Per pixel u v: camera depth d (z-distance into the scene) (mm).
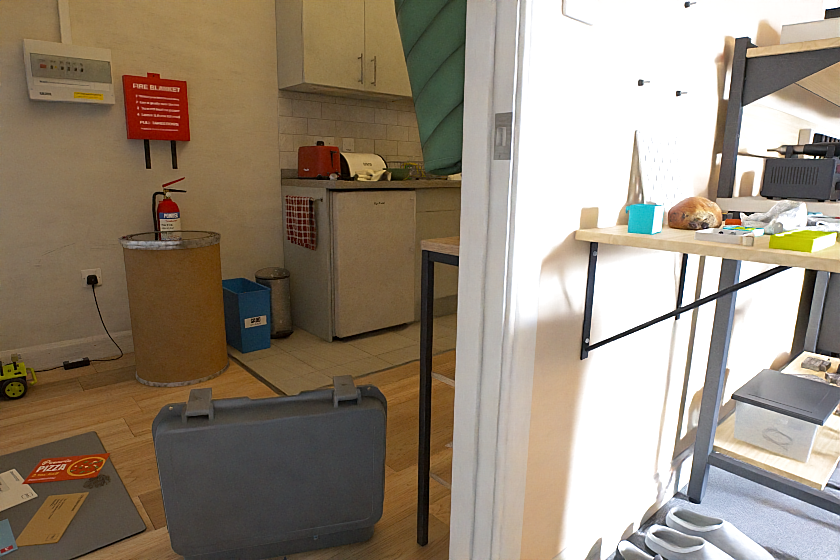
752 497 1527
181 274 2191
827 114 2083
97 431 1862
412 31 952
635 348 1213
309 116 3132
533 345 896
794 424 1576
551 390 995
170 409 1055
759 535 1361
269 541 1172
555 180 887
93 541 1295
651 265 1194
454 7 900
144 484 1554
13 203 2258
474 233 860
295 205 2869
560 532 1125
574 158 913
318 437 1119
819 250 738
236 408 1093
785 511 1460
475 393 908
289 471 1127
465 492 962
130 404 2085
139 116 2488
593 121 934
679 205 999
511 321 851
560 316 971
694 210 970
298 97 3063
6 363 2327
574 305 997
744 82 1266
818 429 1561
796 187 1250
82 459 1662
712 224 972
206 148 2774
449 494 1539
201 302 2272
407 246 3053
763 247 758
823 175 1203
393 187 2885
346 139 3321
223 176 2861
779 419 1614
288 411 1100
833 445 1465
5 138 2199
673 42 1088
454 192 3260
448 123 922
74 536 1310
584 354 1046
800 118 1684
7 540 1276
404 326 3220
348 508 1205
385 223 2916
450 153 926
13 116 2204
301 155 2968
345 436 1137
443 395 2230
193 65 2657
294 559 1265
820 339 2264
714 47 1231
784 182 1269
